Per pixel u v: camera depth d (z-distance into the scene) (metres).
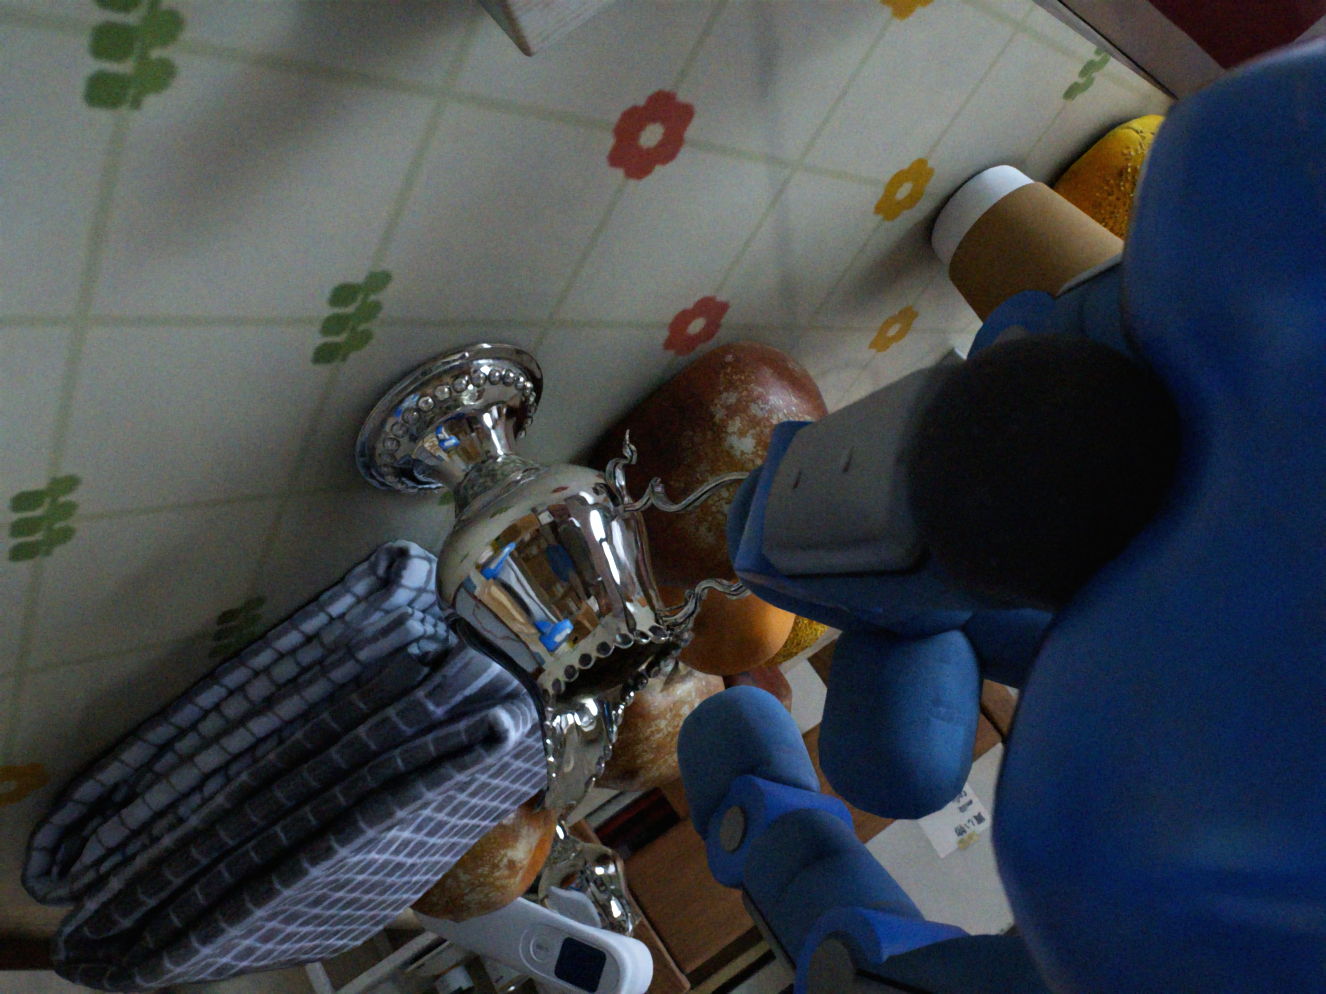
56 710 0.318
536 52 0.204
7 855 0.365
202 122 0.202
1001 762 0.065
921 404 0.080
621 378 0.366
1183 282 0.064
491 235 0.275
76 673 0.310
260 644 0.351
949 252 0.406
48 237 0.201
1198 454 0.063
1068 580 0.068
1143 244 0.068
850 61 0.306
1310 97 0.061
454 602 0.281
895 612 0.129
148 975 0.325
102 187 0.200
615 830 2.129
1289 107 0.061
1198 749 0.054
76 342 0.223
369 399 0.296
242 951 0.376
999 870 0.063
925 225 0.409
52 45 0.174
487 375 0.308
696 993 1.875
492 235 0.275
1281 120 0.061
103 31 0.178
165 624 0.318
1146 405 0.068
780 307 0.392
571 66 0.247
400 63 0.219
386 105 0.225
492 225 0.272
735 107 0.292
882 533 0.080
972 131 0.376
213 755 0.342
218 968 0.375
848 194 0.360
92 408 0.239
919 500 0.073
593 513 0.281
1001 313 0.141
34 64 0.175
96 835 0.342
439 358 0.298
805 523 0.100
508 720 0.339
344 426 0.298
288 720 0.346
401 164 0.240
